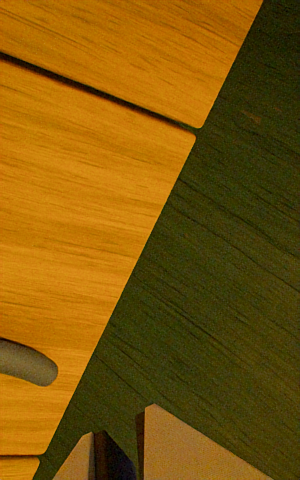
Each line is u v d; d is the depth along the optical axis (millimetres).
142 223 389
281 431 420
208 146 456
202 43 359
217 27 359
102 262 386
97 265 385
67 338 396
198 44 358
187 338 456
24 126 326
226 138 449
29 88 319
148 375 470
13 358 366
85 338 403
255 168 438
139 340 475
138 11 331
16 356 367
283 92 431
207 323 449
